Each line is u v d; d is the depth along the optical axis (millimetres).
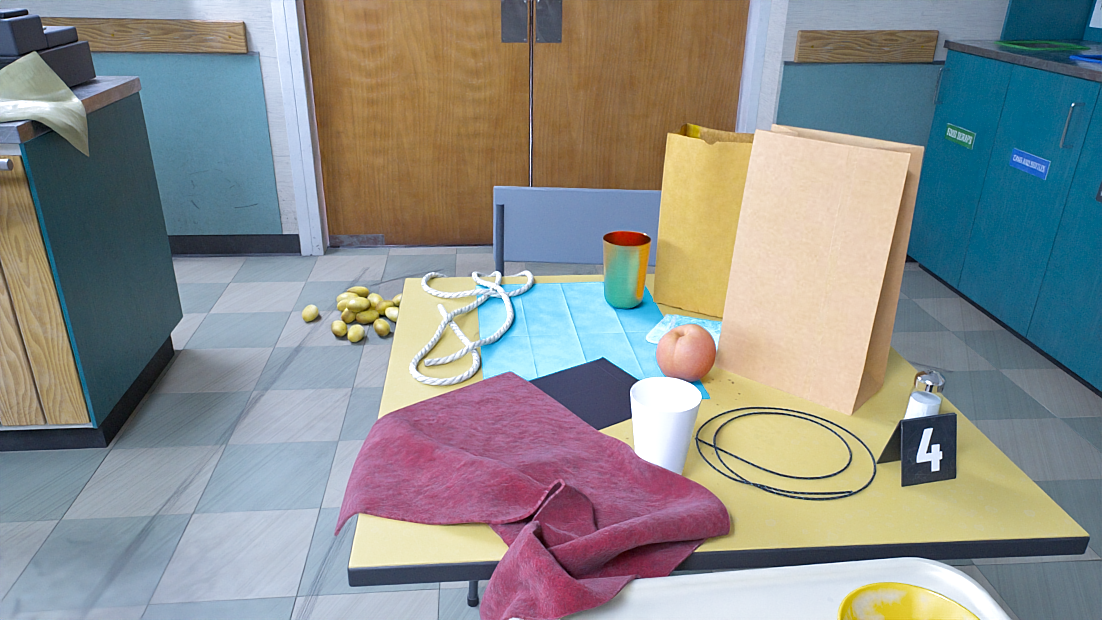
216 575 1837
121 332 2316
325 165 3616
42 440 2259
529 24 3452
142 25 3219
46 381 2095
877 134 3457
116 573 1841
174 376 2661
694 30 3506
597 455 953
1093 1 3257
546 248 1850
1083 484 2199
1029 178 2825
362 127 3560
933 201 3412
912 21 3281
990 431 2430
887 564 783
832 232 1012
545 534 779
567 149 3675
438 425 1009
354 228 3747
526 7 3409
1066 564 1915
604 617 727
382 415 1037
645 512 860
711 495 844
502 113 3584
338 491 2119
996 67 2992
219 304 3185
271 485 2138
